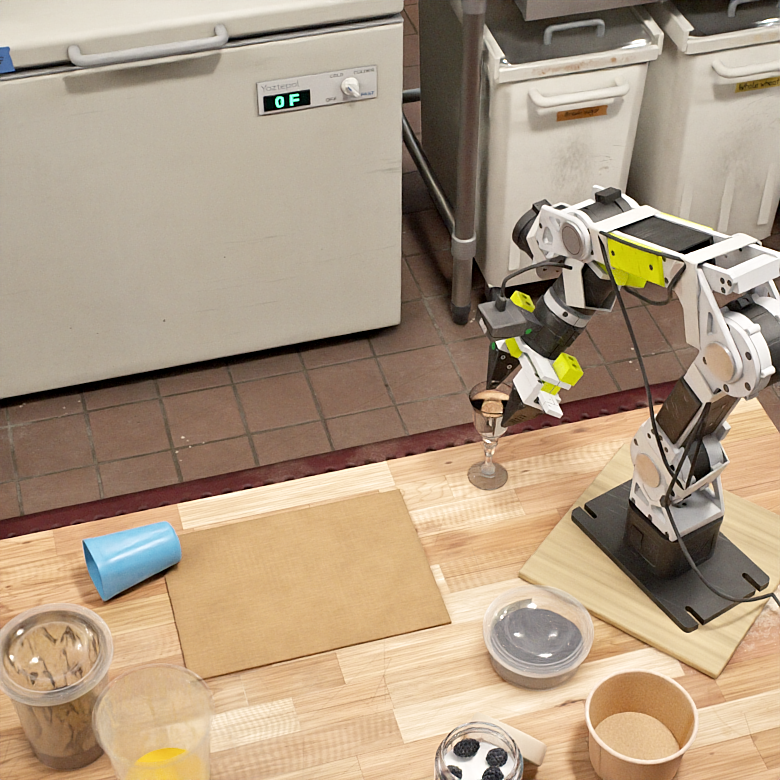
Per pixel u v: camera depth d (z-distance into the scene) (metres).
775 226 3.704
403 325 3.441
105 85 2.765
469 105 3.031
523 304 1.778
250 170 2.979
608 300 1.742
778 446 1.931
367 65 2.890
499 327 1.687
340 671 1.682
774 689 1.667
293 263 3.166
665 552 1.720
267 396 3.275
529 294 3.519
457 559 1.797
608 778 1.574
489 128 3.108
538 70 2.979
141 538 1.743
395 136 3.019
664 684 1.594
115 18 2.720
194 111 2.854
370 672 1.682
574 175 3.205
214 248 3.083
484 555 1.802
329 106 2.929
